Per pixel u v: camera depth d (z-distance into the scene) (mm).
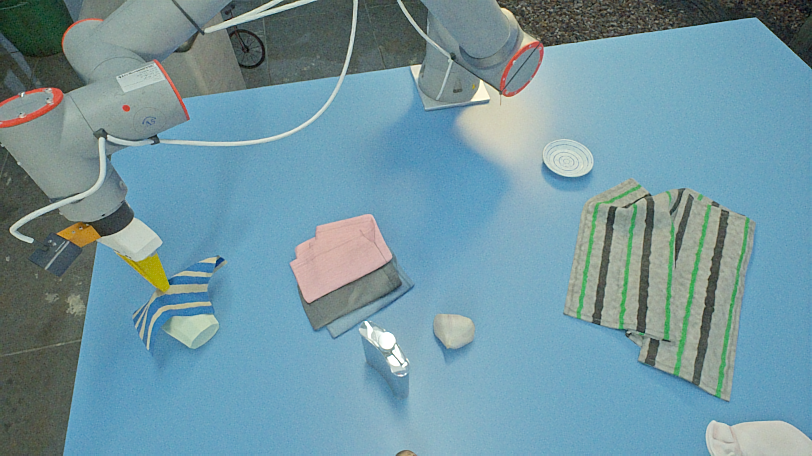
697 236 888
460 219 925
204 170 994
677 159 1011
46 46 2481
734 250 864
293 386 748
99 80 555
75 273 1805
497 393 742
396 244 893
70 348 1642
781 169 995
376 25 2684
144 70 557
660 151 1024
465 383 750
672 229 871
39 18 2366
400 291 824
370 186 970
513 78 921
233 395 740
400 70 1173
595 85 1142
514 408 729
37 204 1986
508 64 879
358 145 1034
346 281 816
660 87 1138
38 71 2462
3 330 1679
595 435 708
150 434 709
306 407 730
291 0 2821
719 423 710
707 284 830
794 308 821
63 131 517
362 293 811
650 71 1171
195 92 1734
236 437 706
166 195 958
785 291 839
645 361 759
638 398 737
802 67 1180
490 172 991
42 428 1498
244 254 881
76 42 593
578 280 846
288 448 698
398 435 708
